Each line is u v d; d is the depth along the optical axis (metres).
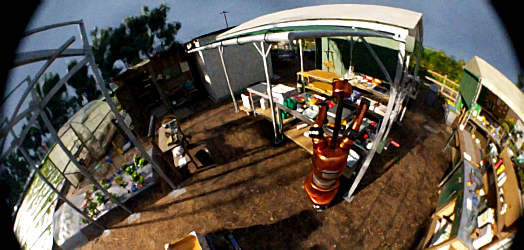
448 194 1.016
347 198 1.926
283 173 2.491
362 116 1.170
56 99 12.695
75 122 2.590
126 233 1.710
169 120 3.037
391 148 2.426
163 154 2.153
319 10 1.375
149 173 2.483
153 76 4.436
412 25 0.472
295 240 1.638
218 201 2.235
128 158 3.506
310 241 1.589
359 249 1.337
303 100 2.475
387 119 0.997
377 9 0.961
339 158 1.267
